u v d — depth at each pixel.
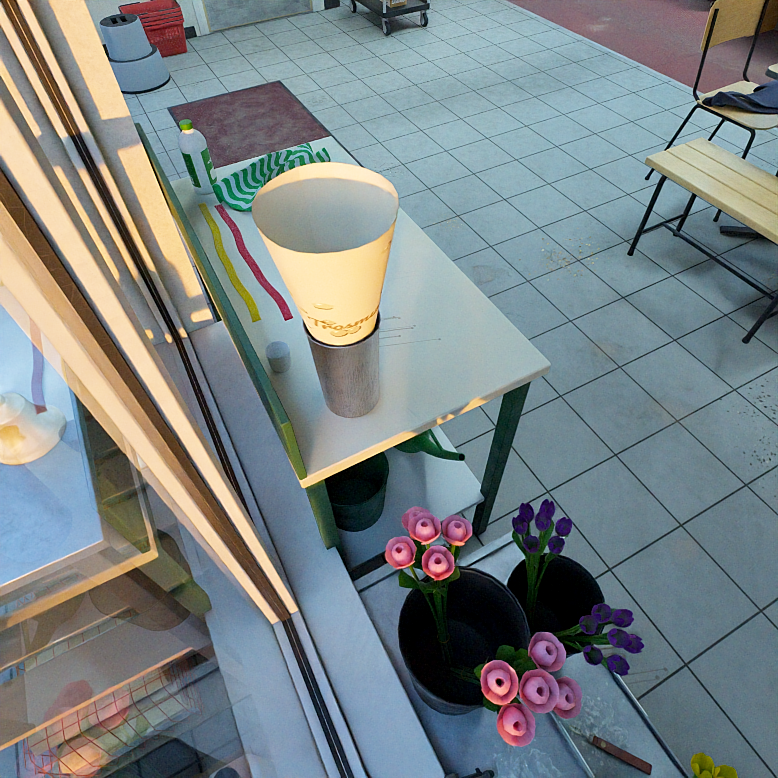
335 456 0.915
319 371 0.880
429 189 2.933
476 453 1.885
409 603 0.908
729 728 1.360
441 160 3.118
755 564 1.614
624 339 2.200
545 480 1.811
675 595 1.566
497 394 1.009
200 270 1.174
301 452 0.922
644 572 1.610
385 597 1.182
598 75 3.762
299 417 0.968
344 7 4.799
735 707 1.388
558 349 2.177
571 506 1.749
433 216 2.776
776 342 2.164
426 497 1.505
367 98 3.650
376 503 1.344
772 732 1.352
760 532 1.676
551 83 3.706
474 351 1.054
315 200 0.756
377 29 4.440
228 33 4.489
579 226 2.684
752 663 1.450
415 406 0.975
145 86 3.785
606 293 2.374
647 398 2.010
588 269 2.478
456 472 1.551
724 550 1.644
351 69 3.956
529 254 2.559
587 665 1.335
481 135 3.286
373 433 0.941
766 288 2.362
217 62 4.115
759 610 1.533
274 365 1.016
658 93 3.562
